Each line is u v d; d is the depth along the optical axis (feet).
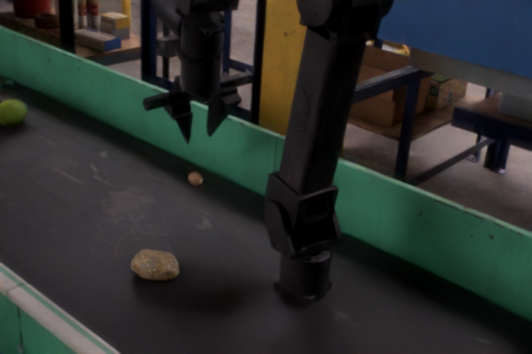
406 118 8.873
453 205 2.938
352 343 2.590
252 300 2.790
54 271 2.876
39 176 3.646
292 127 2.578
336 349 2.553
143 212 3.375
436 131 12.113
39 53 4.735
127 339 2.522
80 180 3.636
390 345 2.595
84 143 4.068
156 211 3.393
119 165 3.832
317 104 2.441
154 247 3.096
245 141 3.649
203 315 2.680
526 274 2.796
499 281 2.886
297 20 5.995
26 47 4.824
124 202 3.453
